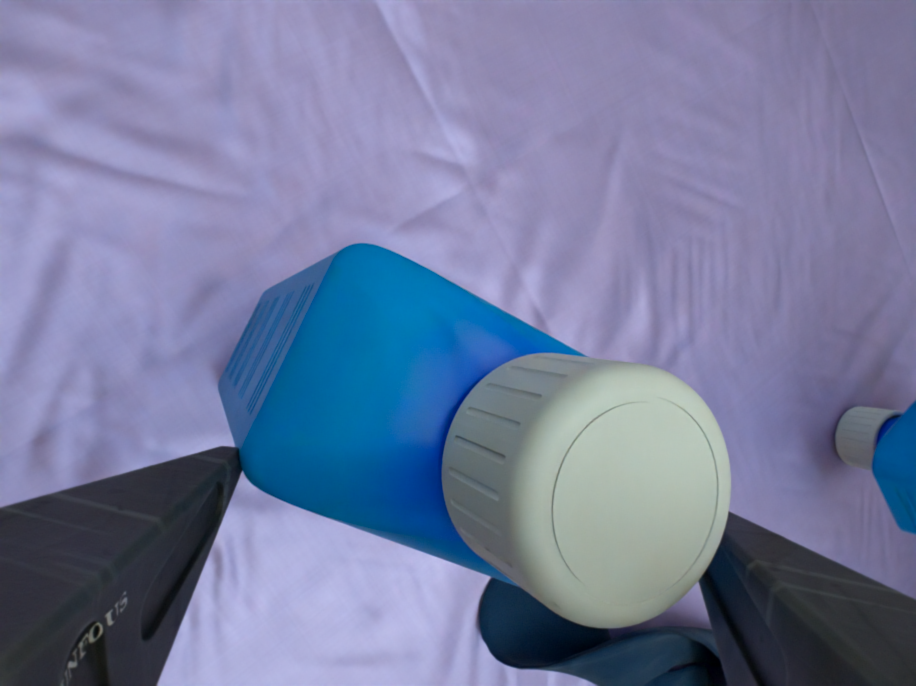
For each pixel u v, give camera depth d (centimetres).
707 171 30.2
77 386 20.5
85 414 20.6
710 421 8.0
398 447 9.6
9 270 19.7
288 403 9.6
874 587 7.8
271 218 22.7
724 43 30.4
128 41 20.8
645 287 29.0
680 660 28.8
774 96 31.7
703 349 30.4
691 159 29.8
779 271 32.2
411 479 9.6
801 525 33.3
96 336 20.7
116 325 20.9
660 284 29.4
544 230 26.9
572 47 27.2
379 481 9.5
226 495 9.4
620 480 7.5
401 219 24.5
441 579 25.6
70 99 20.2
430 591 25.4
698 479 8.0
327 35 23.2
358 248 10.1
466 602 26.0
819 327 33.4
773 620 7.5
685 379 30.1
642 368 7.7
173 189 21.4
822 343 33.5
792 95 32.2
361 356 9.7
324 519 23.7
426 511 9.7
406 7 24.4
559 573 7.2
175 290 21.5
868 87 34.3
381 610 24.6
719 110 30.4
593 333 28.0
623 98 28.3
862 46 34.1
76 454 20.5
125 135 20.8
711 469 8.0
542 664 25.2
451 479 8.7
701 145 30.1
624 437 7.5
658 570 7.8
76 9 20.2
